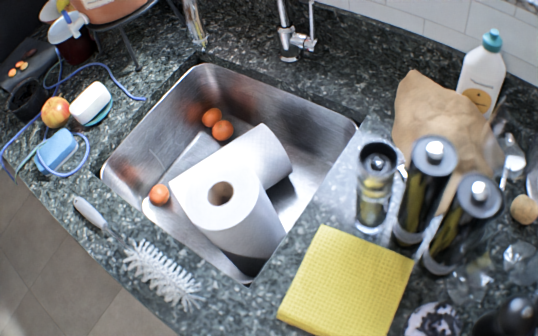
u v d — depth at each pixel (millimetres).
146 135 842
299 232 599
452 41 607
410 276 535
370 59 755
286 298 537
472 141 575
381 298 519
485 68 512
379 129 672
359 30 709
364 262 549
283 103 824
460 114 573
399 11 629
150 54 882
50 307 1546
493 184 357
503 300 487
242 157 782
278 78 769
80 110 749
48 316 1523
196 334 538
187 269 594
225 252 672
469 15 541
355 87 729
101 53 915
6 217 1861
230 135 950
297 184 873
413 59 683
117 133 769
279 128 909
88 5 692
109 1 695
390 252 551
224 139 949
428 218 460
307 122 824
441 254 446
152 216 887
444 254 440
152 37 918
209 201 619
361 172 451
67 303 1548
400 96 659
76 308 1531
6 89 939
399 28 658
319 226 599
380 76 735
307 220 607
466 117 569
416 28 636
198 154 957
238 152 787
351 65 760
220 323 543
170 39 899
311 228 599
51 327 1493
